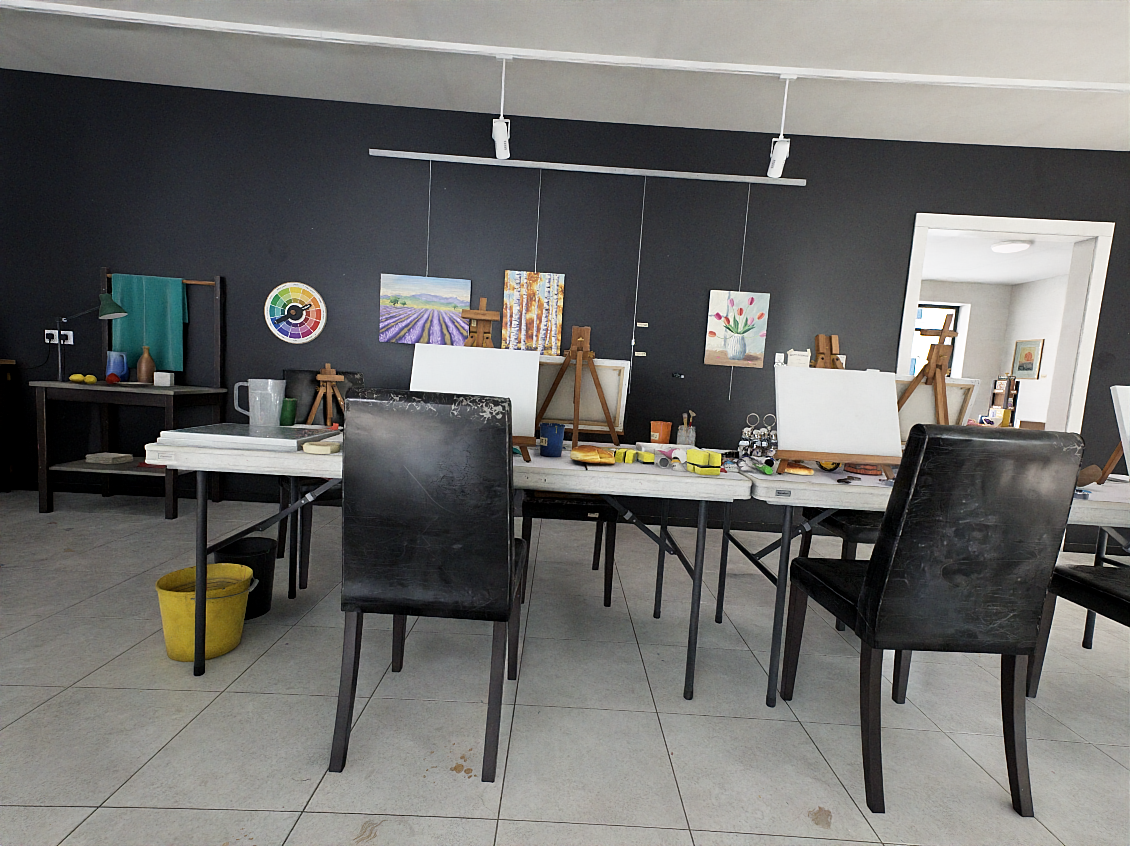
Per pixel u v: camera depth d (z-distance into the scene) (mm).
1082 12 2496
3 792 1321
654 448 2157
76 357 3839
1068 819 1447
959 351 8399
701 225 3803
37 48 3380
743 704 1829
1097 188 3812
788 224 3809
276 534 3256
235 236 3776
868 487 1713
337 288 3814
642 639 2230
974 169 3791
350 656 1447
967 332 8278
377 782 1394
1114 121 3413
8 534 3017
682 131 3745
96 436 3889
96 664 1846
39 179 3731
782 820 1360
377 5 2701
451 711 1691
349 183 3752
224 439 1702
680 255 3819
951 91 3150
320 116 3711
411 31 2885
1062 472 1343
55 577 2503
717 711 1780
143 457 3858
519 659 2015
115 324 3765
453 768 1456
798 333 3878
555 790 1402
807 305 3861
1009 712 1478
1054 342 7478
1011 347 8160
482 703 1740
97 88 3683
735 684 1946
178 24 2961
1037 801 1500
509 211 3780
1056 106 3266
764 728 1711
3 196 3739
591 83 3262
